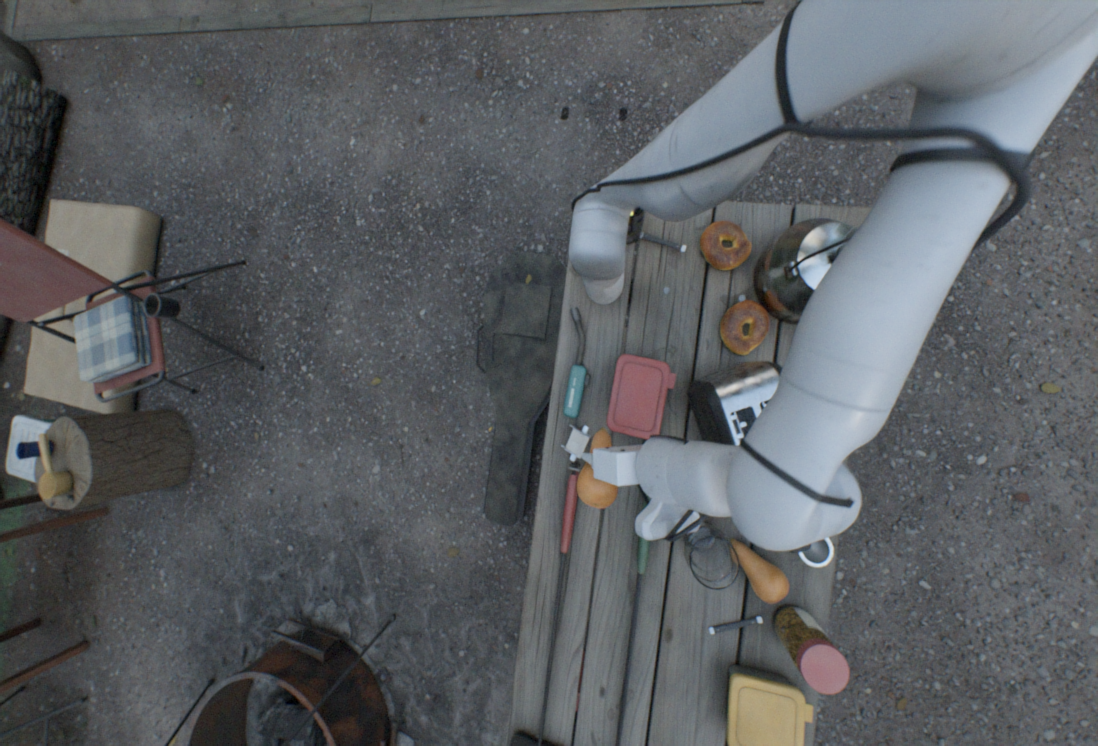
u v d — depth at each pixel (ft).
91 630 7.135
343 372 6.127
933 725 4.258
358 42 6.308
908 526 4.389
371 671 5.788
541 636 2.833
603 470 1.612
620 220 1.791
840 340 0.787
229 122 6.857
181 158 7.084
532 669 2.838
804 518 0.857
